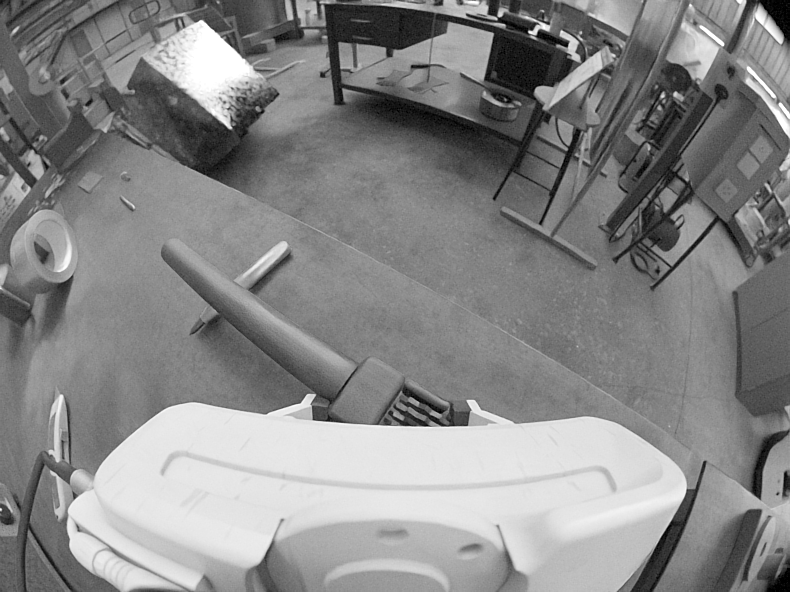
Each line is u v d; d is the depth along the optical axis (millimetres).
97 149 423
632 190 1085
